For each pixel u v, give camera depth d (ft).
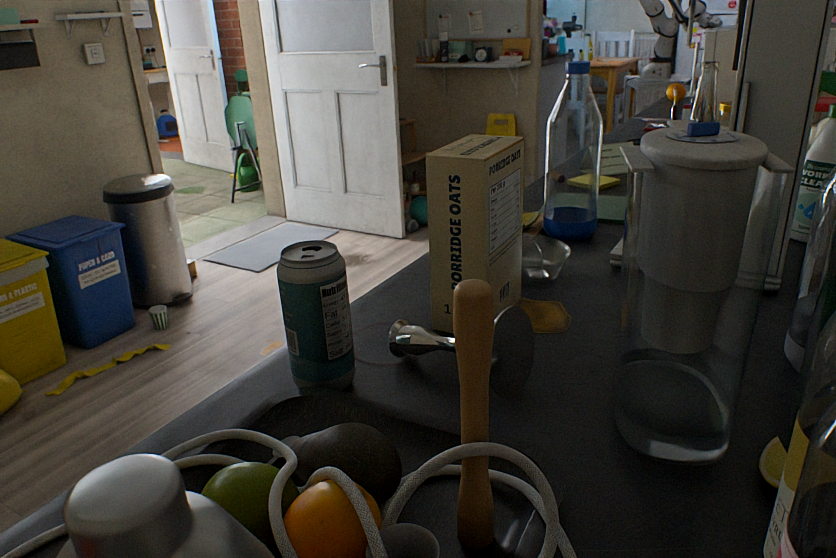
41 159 8.898
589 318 2.453
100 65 9.413
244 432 1.715
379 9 10.586
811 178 2.971
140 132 10.199
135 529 0.631
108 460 6.396
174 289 9.775
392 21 10.642
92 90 9.374
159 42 23.974
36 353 7.893
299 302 1.882
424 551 1.300
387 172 11.742
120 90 9.766
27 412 7.264
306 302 1.879
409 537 1.308
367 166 11.985
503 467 1.637
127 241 9.295
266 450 1.774
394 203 11.921
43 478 6.174
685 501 1.535
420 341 2.126
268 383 2.127
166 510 0.655
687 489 1.572
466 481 1.356
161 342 8.730
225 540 0.720
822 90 2.865
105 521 0.627
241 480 1.384
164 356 8.358
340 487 1.322
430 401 1.986
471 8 13.894
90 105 9.388
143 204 9.107
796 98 2.281
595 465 1.673
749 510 1.495
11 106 8.425
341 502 1.286
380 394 2.035
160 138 24.042
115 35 9.534
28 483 6.112
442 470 1.634
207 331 8.976
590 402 1.939
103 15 8.984
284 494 1.406
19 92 8.482
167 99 24.728
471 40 14.148
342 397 1.891
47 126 8.891
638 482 1.605
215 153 18.366
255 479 1.392
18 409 7.330
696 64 6.318
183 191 16.433
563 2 22.169
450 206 2.182
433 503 1.555
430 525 1.489
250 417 1.817
